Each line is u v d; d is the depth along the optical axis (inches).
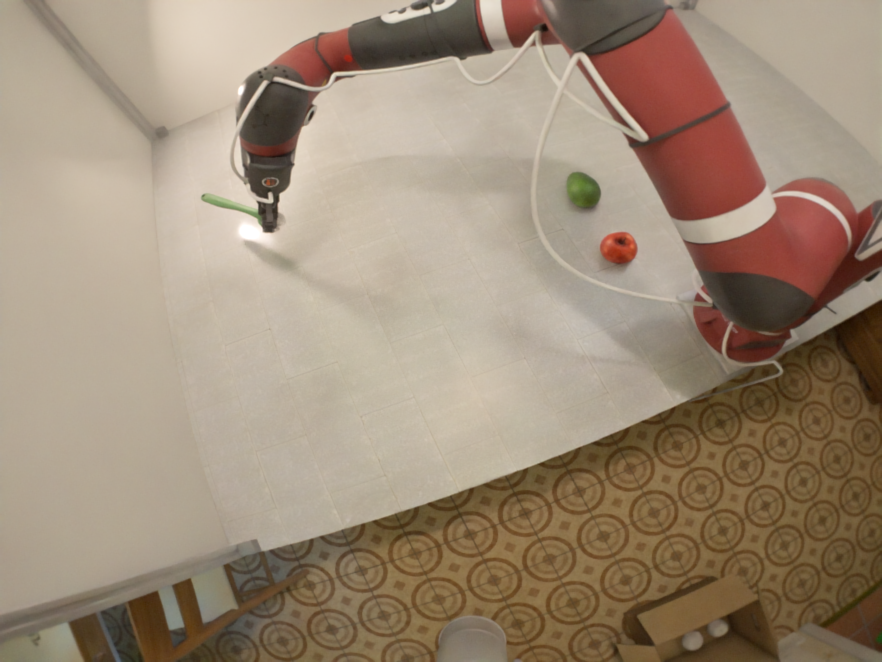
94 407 20.97
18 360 16.71
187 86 38.39
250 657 48.30
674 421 56.64
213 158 39.97
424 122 39.22
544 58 14.95
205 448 29.50
